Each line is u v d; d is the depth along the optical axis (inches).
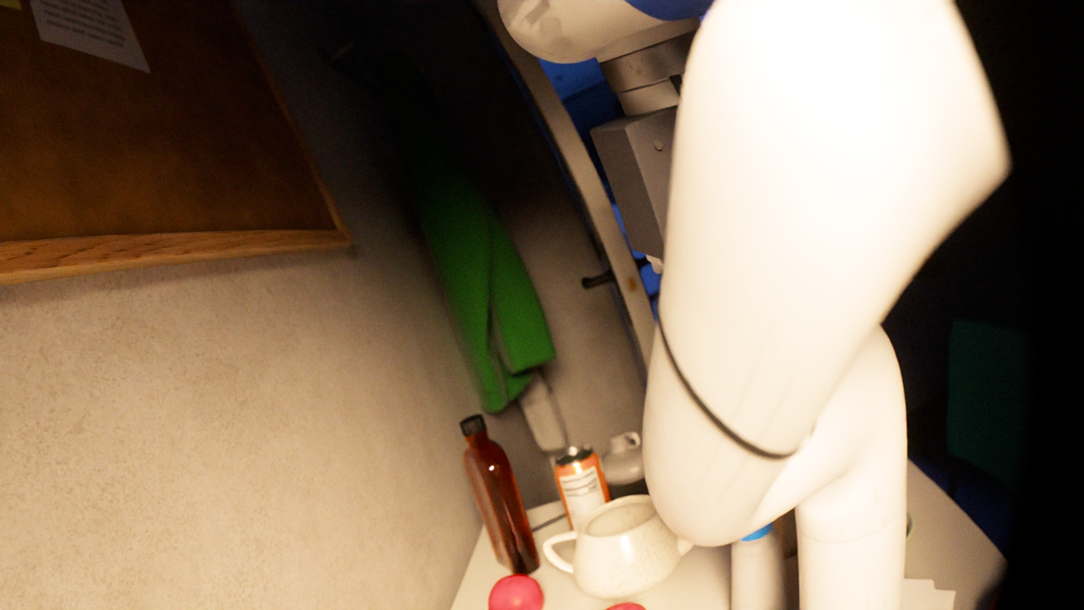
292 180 30.12
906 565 9.40
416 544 28.36
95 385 15.75
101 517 14.34
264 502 19.79
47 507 13.20
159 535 15.63
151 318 18.53
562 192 64.35
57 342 15.20
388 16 70.74
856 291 2.96
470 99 68.12
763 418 4.77
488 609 23.39
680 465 7.14
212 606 16.15
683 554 18.91
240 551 17.96
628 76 10.56
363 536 24.33
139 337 17.79
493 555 30.79
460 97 68.71
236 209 24.17
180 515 16.53
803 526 8.28
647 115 10.57
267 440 21.20
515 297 43.78
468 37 66.25
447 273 45.77
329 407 25.76
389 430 30.18
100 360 16.21
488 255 43.59
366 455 27.08
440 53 68.60
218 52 29.04
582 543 21.26
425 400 36.37
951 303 34.73
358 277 34.22
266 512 19.69
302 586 19.79
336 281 31.32
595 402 67.14
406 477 29.99
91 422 15.20
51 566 12.67
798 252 3.31
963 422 13.16
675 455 7.19
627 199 12.11
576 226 64.29
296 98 37.86
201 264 21.77
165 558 15.49
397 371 34.01
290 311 25.97
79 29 19.68
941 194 2.03
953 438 14.10
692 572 18.77
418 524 29.33
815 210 2.97
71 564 13.12
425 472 32.40
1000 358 9.62
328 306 29.35
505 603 22.43
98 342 16.38
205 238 20.90
